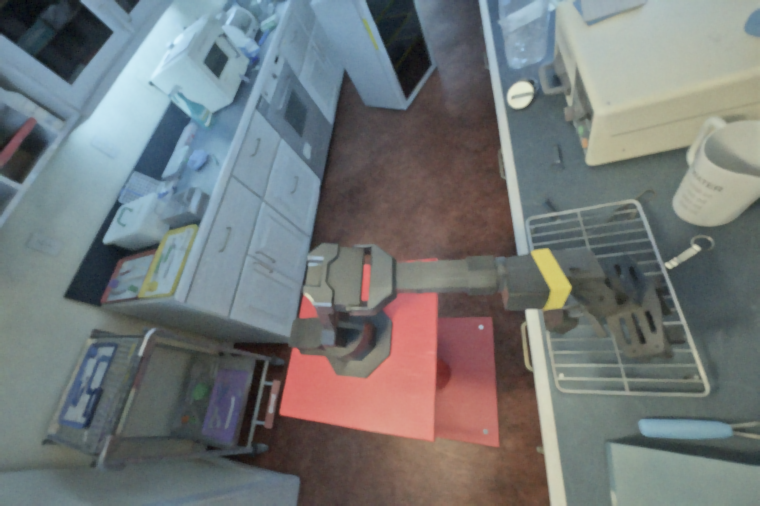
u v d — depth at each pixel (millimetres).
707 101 499
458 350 1438
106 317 1510
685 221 549
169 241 1414
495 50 975
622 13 608
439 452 1305
